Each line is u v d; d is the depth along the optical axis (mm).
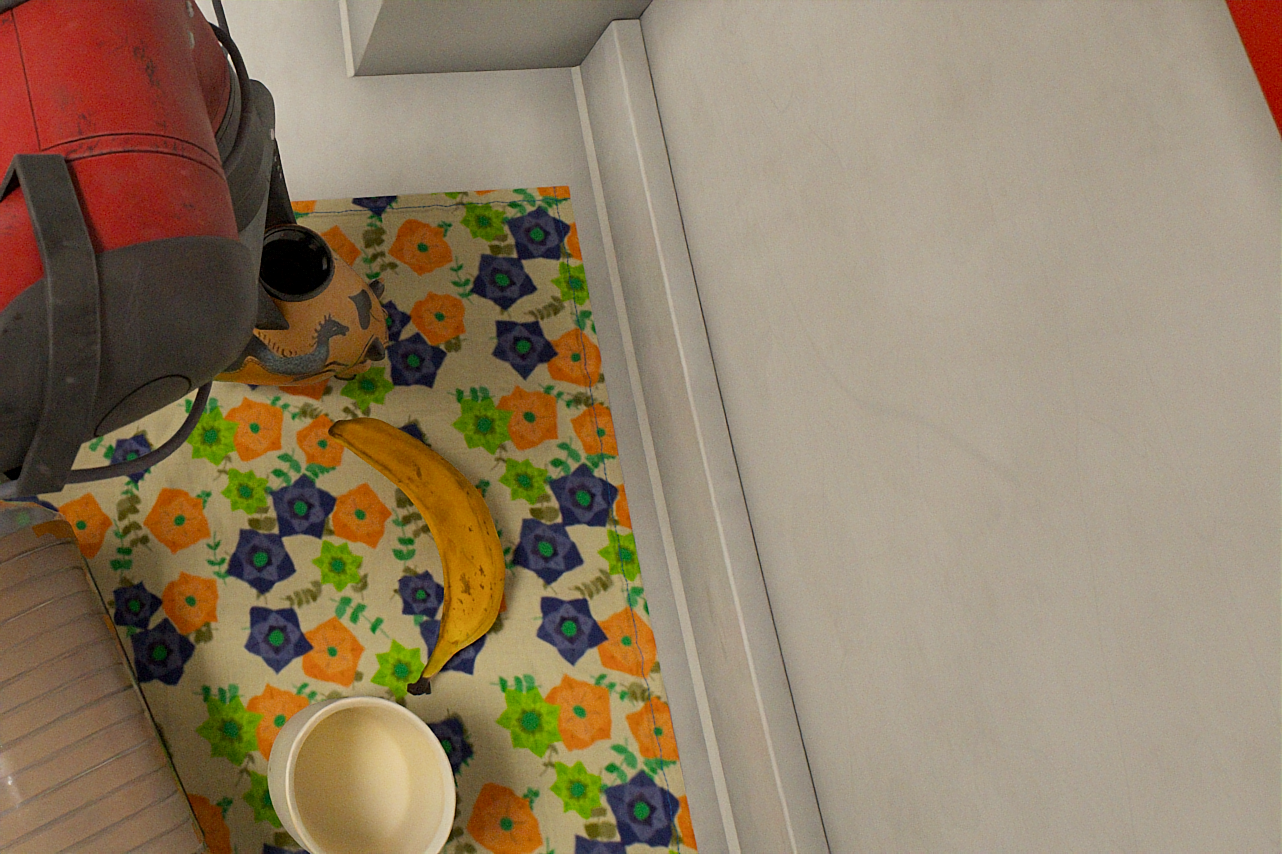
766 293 635
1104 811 442
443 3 740
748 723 639
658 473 725
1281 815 379
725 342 678
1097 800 445
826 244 583
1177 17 400
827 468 590
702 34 692
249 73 821
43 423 330
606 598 702
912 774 542
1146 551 419
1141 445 419
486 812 663
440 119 809
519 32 776
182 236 347
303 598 701
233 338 359
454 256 775
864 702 572
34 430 334
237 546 711
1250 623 385
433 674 675
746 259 653
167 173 352
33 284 324
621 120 757
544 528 716
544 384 746
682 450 694
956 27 496
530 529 715
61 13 373
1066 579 452
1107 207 428
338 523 716
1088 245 436
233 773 669
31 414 329
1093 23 432
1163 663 415
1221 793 398
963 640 506
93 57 366
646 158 733
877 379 550
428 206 787
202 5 839
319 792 650
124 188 345
